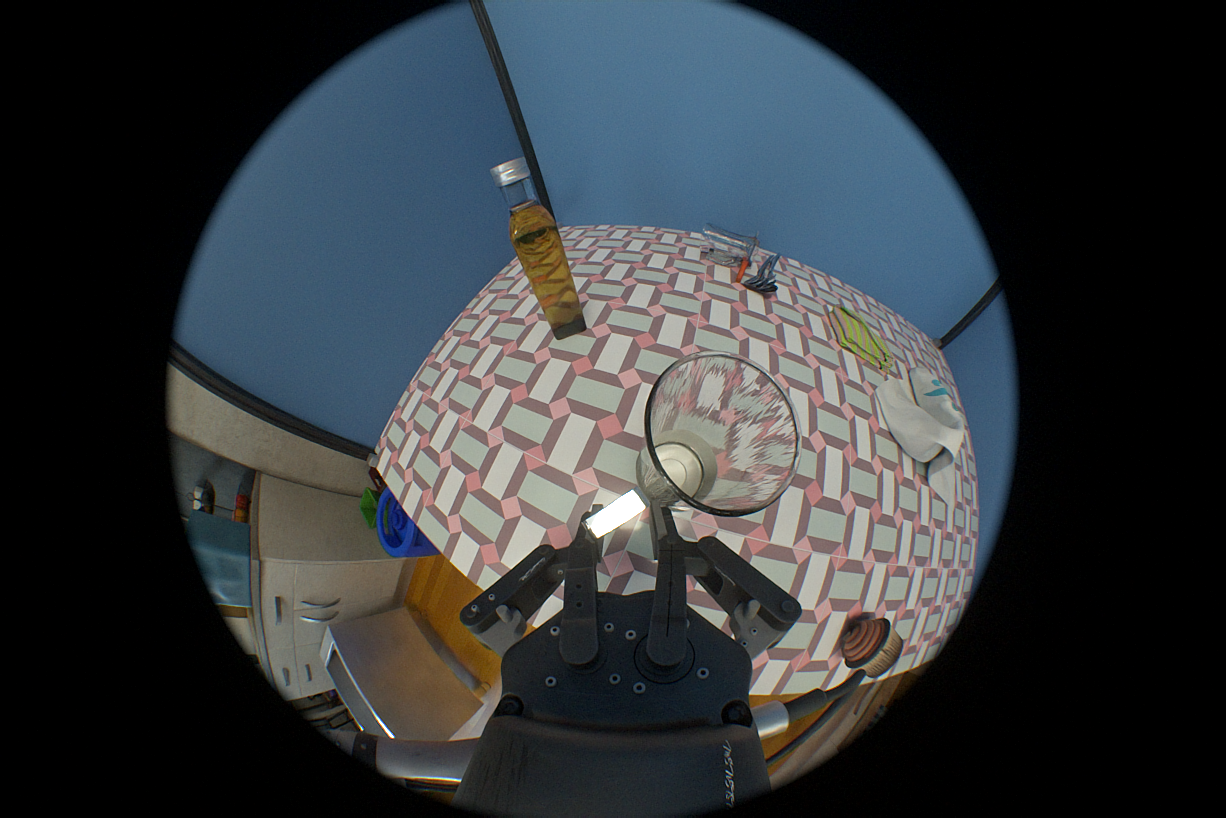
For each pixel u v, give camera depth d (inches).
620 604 2.43
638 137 9.21
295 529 11.71
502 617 2.23
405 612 22.59
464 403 10.89
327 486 25.46
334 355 7.22
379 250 7.47
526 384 10.58
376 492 32.41
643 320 11.08
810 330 8.95
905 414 4.52
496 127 8.29
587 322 11.71
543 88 6.12
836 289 10.04
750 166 7.83
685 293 11.60
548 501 7.95
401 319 10.84
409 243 8.99
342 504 26.19
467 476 8.97
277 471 14.39
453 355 13.01
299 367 5.30
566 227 19.89
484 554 7.25
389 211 6.69
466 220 11.76
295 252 3.10
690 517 6.75
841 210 6.06
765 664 3.11
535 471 8.58
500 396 10.58
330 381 7.31
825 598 3.61
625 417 8.92
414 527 20.00
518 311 13.49
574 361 10.64
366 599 18.15
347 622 11.30
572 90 6.25
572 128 9.53
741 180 9.16
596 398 9.54
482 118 6.92
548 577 3.58
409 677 10.93
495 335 12.85
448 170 8.13
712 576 3.10
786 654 3.02
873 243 5.82
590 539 4.14
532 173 13.93
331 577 13.06
